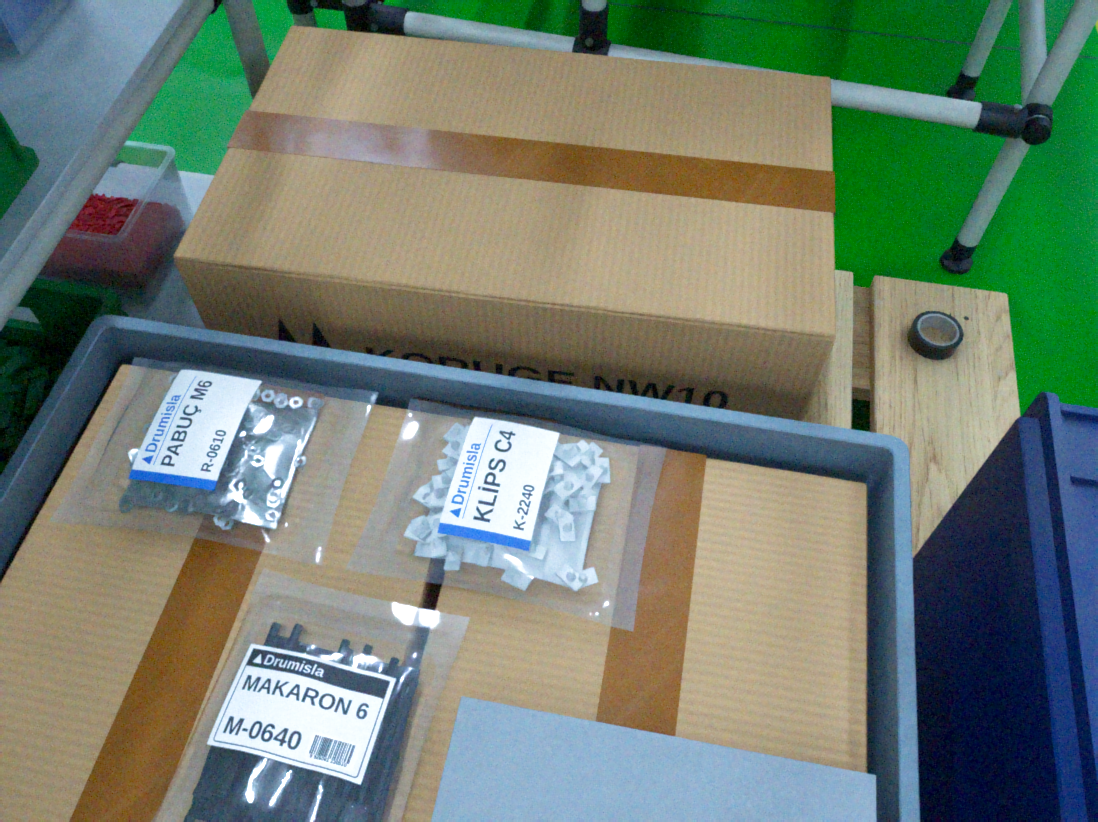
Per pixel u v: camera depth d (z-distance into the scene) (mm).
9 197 650
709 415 662
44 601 610
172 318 1000
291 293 732
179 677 582
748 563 626
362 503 651
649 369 742
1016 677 551
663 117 811
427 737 562
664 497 654
